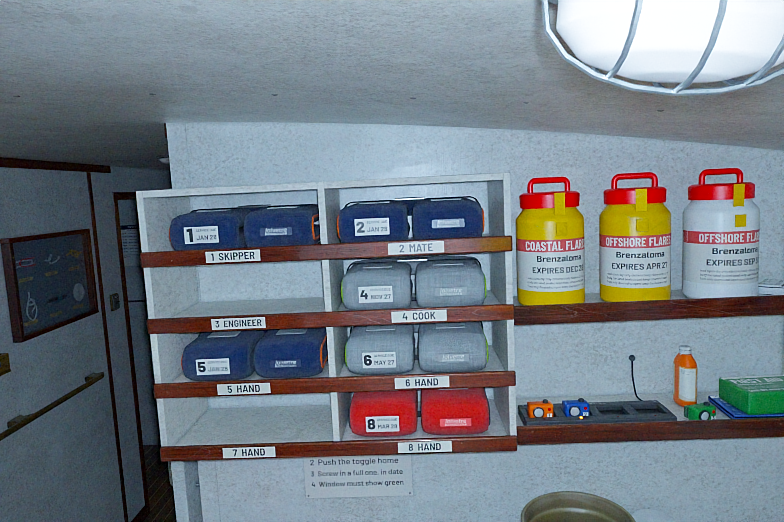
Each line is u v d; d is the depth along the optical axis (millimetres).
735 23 340
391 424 1321
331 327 1292
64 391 2671
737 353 1537
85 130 1661
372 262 1431
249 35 645
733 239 1302
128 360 3273
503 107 1117
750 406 1334
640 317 1282
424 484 1613
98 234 3020
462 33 608
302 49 705
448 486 1611
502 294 1325
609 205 1372
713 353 1539
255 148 1520
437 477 1609
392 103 1127
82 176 2896
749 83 379
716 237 1315
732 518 1592
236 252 1267
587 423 1343
